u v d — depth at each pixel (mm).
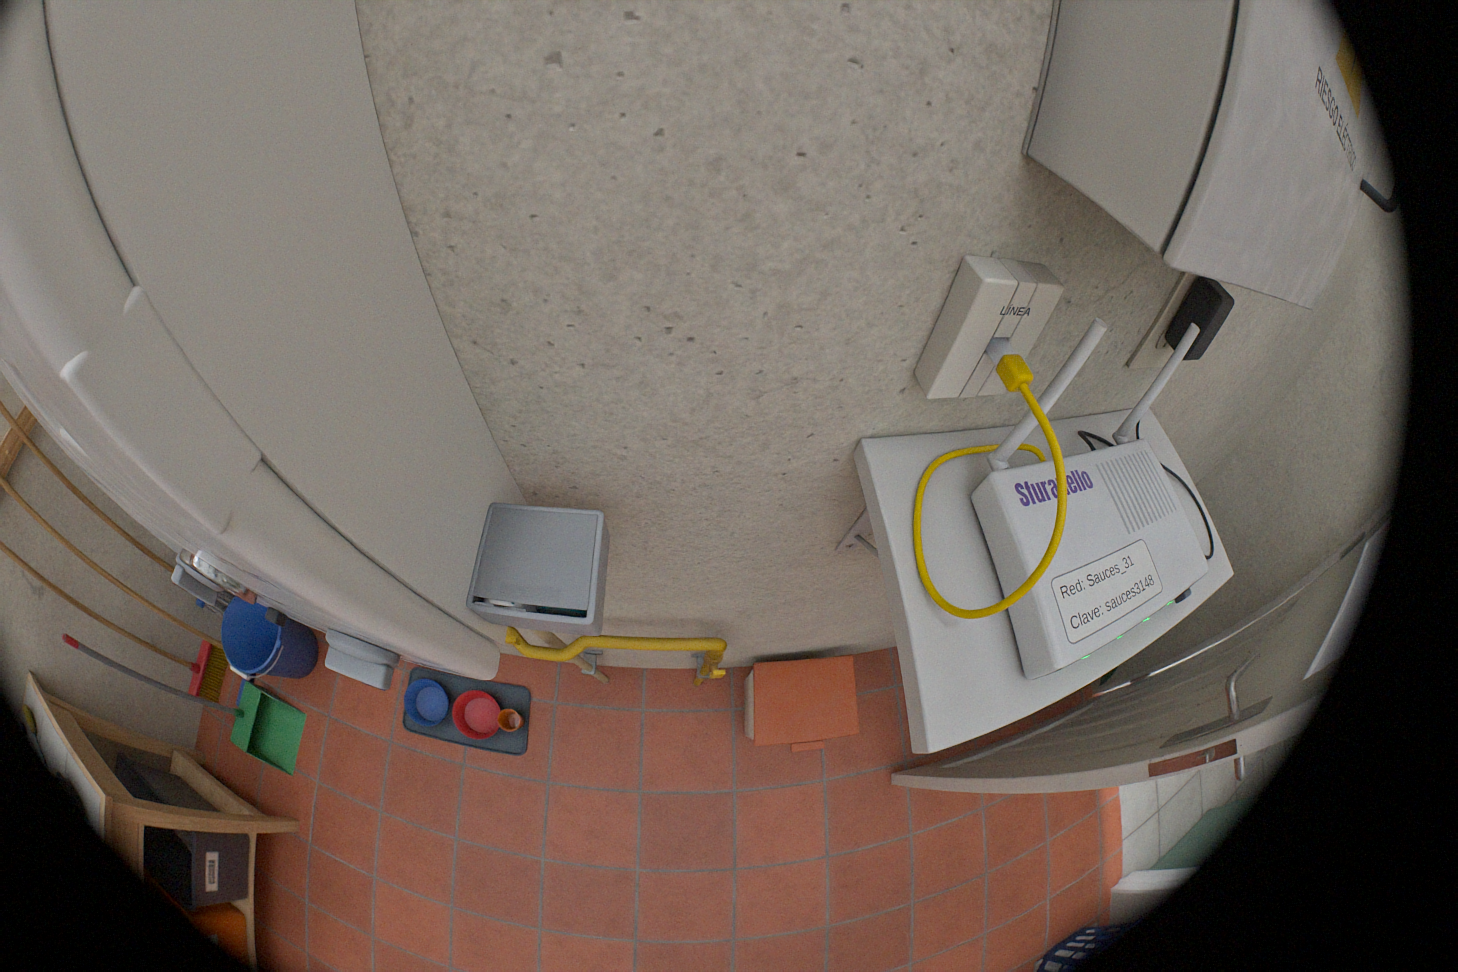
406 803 651
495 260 192
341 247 133
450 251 188
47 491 319
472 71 136
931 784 560
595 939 399
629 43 132
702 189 169
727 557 415
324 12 96
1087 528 167
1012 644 156
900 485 243
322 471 120
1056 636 129
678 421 265
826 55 131
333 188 124
